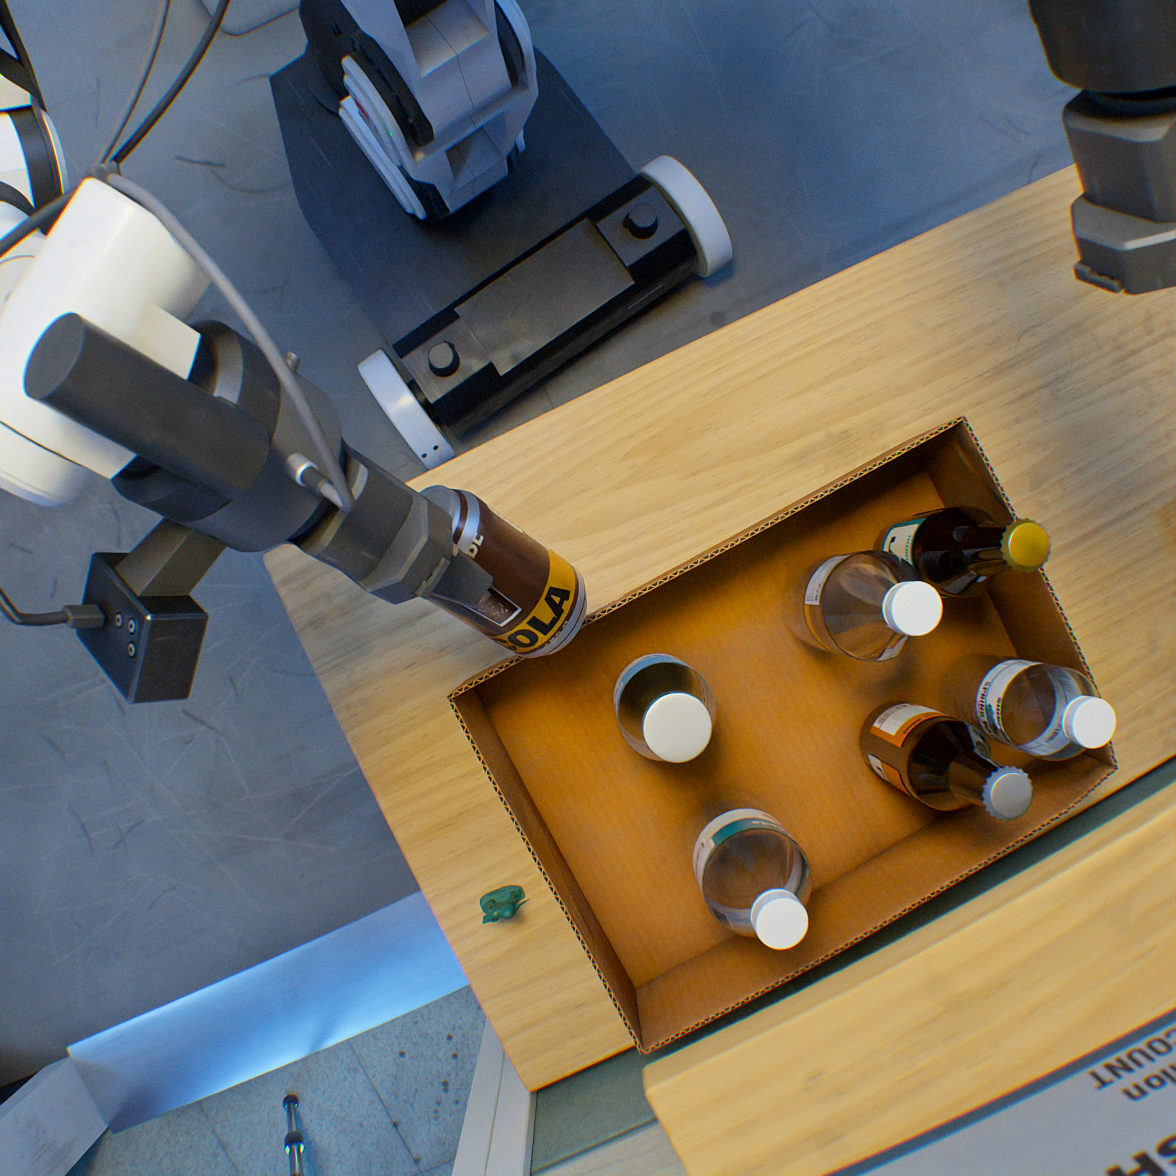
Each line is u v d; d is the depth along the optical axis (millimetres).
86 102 1744
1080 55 331
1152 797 307
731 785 805
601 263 1538
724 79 1742
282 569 816
